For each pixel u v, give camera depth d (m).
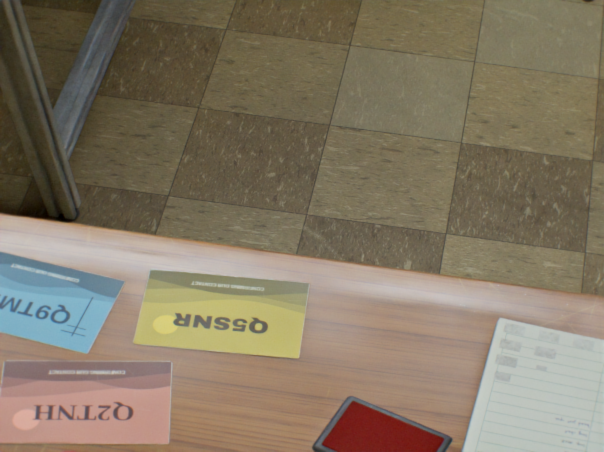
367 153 2.017
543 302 1.038
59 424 0.948
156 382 0.974
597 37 2.203
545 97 2.110
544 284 1.881
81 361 0.982
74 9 2.183
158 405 0.962
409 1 2.234
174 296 1.023
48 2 2.191
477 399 0.969
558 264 1.904
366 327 1.015
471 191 1.981
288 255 1.054
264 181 1.973
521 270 1.895
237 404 0.968
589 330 1.023
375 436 0.942
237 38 2.158
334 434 0.942
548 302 1.038
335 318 1.019
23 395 0.962
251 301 1.024
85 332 0.998
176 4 2.202
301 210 1.943
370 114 2.068
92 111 2.044
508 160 2.023
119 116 2.040
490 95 2.106
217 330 1.005
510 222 1.948
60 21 2.164
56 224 1.062
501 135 2.054
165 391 0.970
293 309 1.021
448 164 2.012
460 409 0.974
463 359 1.001
